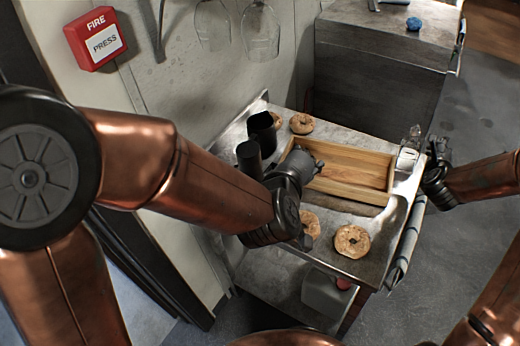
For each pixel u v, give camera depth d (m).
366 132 1.402
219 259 1.207
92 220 0.759
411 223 0.829
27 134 0.142
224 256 1.191
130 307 1.545
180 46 0.697
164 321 1.486
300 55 1.259
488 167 0.432
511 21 3.566
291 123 1.014
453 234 1.632
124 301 1.570
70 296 0.187
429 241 1.627
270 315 1.468
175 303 1.095
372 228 0.754
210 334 1.427
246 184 0.332
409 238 0.791
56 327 0.181
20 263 0.158
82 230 0.192
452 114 2.310
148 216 0.815
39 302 0.170
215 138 0.946
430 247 1.602
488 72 2.683
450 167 0.610
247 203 0.320
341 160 0.900
